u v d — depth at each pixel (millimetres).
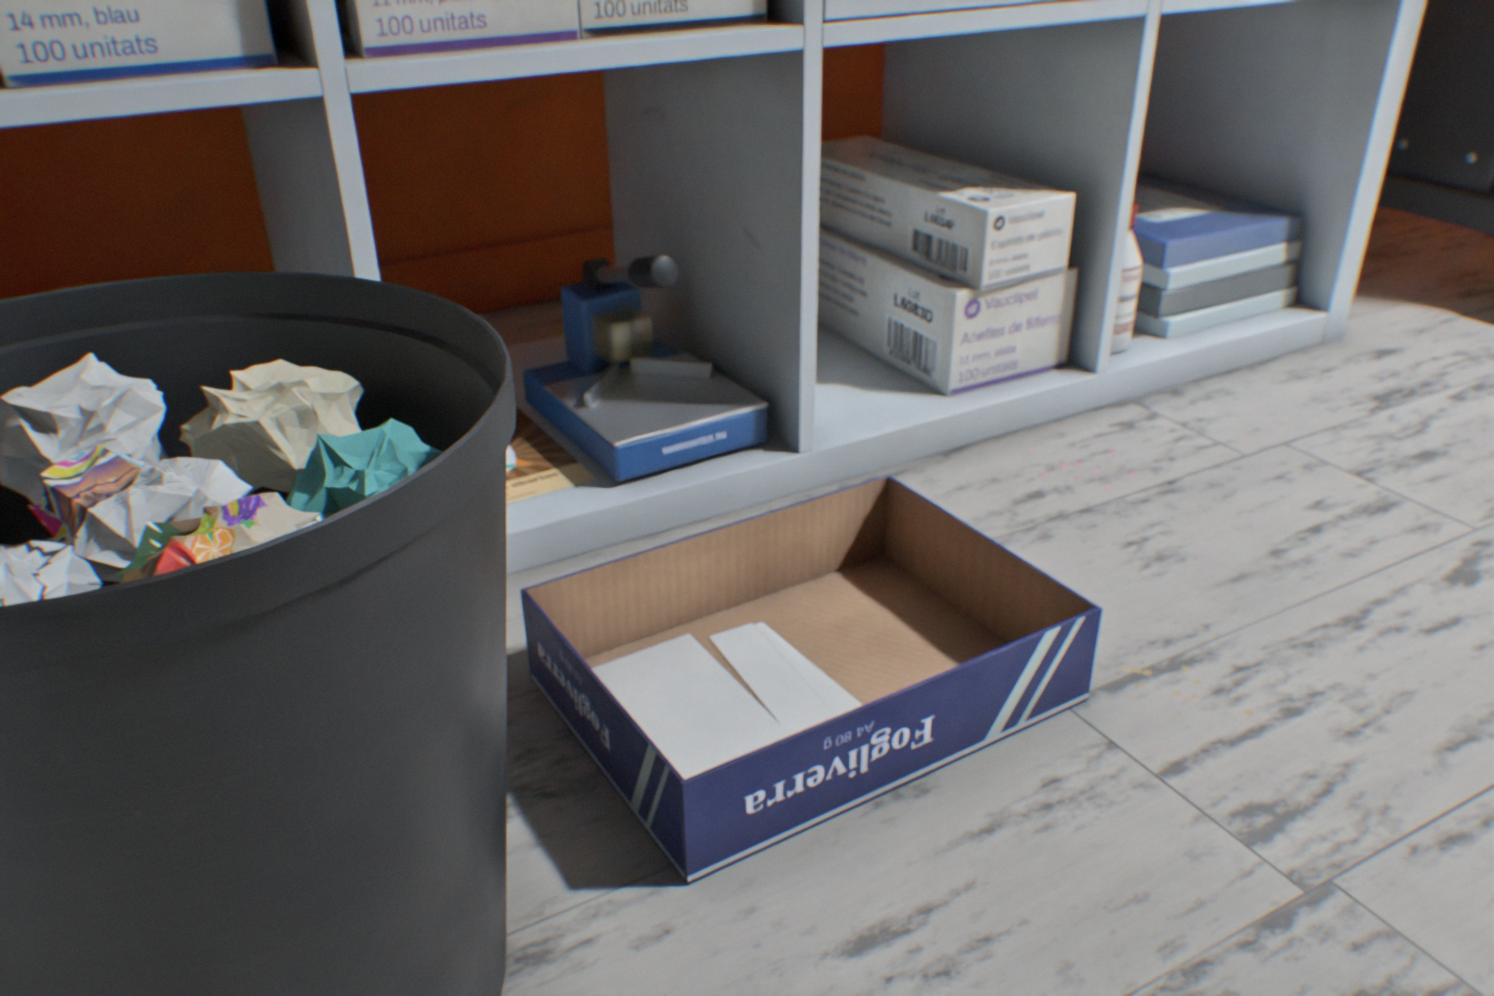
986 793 727
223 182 1299
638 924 642
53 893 383
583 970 616
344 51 798
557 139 1463
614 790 734
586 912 650
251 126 1039
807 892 660
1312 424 1182
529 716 798
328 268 878
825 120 1638
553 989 606
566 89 1443
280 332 583
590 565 966
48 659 329
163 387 586
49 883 380
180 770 370
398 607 401
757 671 832
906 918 643
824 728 672
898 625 881
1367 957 617
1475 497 1047
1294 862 675
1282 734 772
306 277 571
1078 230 1175
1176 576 940
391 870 452
